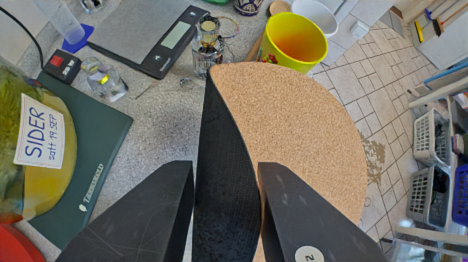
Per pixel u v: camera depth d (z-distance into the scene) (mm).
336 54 1242
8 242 175
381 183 1191
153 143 271
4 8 161
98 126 253
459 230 736
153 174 84
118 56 281
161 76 283
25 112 122
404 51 1688
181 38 303
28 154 123
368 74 1452
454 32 1252
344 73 1400
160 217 59
